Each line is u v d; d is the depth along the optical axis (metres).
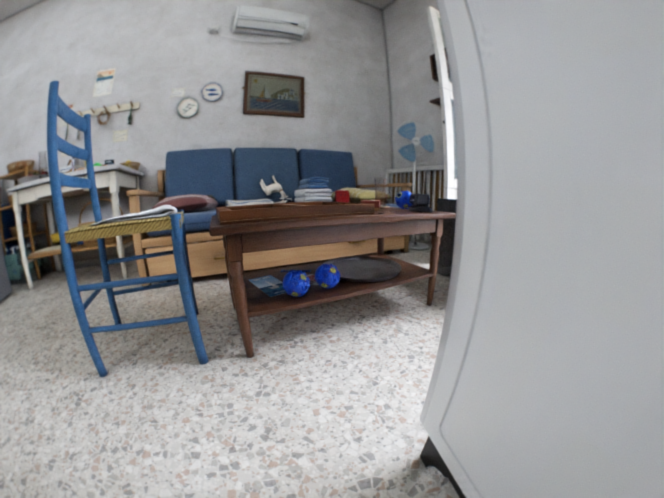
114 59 1.270
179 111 1.734
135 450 0.292
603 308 0.097
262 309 0.690
